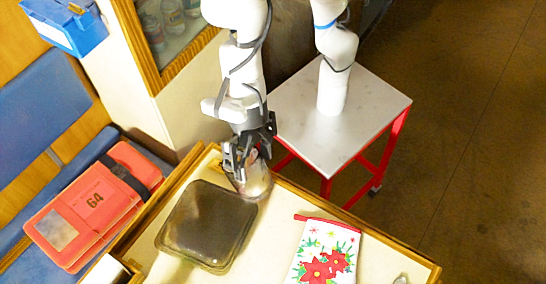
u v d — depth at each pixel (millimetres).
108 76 1485
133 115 1638
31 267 1496
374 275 1151
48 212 1473
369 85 1534
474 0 2803
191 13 1570
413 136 2265
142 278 1144
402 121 1572
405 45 2611
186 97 1575
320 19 1112
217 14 689
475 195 2077
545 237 1958
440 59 2543
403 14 2754
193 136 1751
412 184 2118
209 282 1154
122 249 1210
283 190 1291
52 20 1092
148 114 1541
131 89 1455
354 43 1216
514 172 2136
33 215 1602
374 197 2087
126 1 1123
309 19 1605
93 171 1553
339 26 1233
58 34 1138
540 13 2722
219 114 747
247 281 1152
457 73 2483
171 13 1464
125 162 1569
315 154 1390
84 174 1549
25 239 1603
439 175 2140
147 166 1557
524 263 1899
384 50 2594
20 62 1350
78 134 1707
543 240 1951
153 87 1383
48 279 1472
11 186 1540
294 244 1202
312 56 1792
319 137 1424
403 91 2425
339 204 2073
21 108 1372
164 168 1689
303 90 1531
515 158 2178
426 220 2018
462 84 2439
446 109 2351
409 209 2049
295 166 2191
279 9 1655
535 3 2771
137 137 1816
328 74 1305
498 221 2005
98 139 1771
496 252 1928
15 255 1572
